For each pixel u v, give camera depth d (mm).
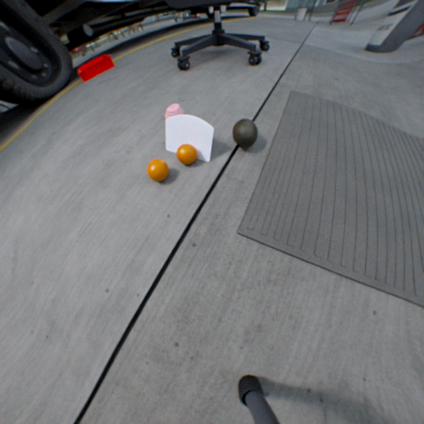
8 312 228
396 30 851
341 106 432
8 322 219
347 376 149
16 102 1499
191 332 209
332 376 153
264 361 181
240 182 326
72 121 602
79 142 489
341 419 132
